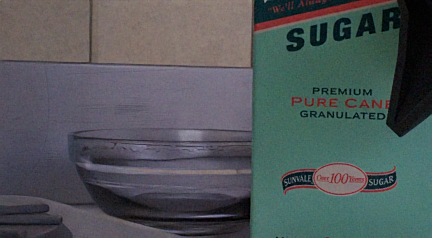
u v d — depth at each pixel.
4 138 0.622
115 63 0.667
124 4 0.684
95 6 0.673
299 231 0.456
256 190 0.462
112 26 0.680
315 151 0.452
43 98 0.635
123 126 0.670
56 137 0.642
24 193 0.631
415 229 0.445
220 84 0.714
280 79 0.456
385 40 0.445
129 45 0.688
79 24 0.665
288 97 0.455
